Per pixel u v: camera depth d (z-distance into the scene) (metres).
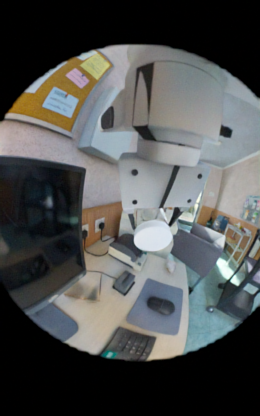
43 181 0.089
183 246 1.038
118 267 0.381
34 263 0.073
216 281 0.808
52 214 0.114
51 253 0.111
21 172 0.053
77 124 0.219
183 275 0.367
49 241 0.109
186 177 0.082
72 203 0.151
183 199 0.102
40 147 0.150
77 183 0.152
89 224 0.454
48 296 0.075
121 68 0.170
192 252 0.917
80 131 0.257
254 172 1.001
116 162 0.478
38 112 0.078
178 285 0.304
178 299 0.226
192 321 0.320
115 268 0.370
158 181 0.085
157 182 0.085
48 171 0.092
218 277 0.877
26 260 0.059
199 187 0.091
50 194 0.105
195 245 0.905
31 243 0.075
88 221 0.442
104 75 0.148
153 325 0.123
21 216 0.061
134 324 0.126
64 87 0.083
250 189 1.165
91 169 0.388
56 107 0.117
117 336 0.072
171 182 0.075
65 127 0.188
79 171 0.147
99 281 0.276
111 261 0.409
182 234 1.083
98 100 0.227
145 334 0.090
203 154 2.333
